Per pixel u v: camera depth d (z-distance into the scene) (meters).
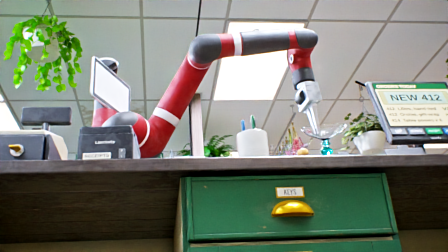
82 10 3.551
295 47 1.944
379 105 1.724
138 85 4.505
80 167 1.202
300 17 3.767
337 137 5.789
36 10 3.523
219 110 5.024
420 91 1.789
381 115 1.694
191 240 1.179
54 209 1.438
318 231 1.214
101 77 1.862
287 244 1.197
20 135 1.320
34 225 1.570
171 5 3.559
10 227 1.575
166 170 1.222
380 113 1.701
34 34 3.180
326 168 1.270
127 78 4.389
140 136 1.819
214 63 4.257
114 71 1.972
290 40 1.923
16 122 4.972
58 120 1.697
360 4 3.672
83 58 4.079
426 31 4.022
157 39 3.908
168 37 3.893
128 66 4.222
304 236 1.210
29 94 4.534
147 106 4.863
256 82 4.560
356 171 1.302
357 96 4.931
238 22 3.756
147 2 3.516
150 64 4.214
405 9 3.755
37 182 1.239
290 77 4.535
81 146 1.335
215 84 4.542
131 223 1.614
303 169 1.266
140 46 3.977
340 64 4.388
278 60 4.257
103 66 1.892
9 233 1.636
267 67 4.345
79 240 1.769
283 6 3.641
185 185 1.255
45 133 1.371
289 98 4.886
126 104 1.998
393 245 1.222
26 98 4.594
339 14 3.762
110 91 1.901
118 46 3.960
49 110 1.710
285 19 3.772
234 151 5.954
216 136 5.219
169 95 1.990
